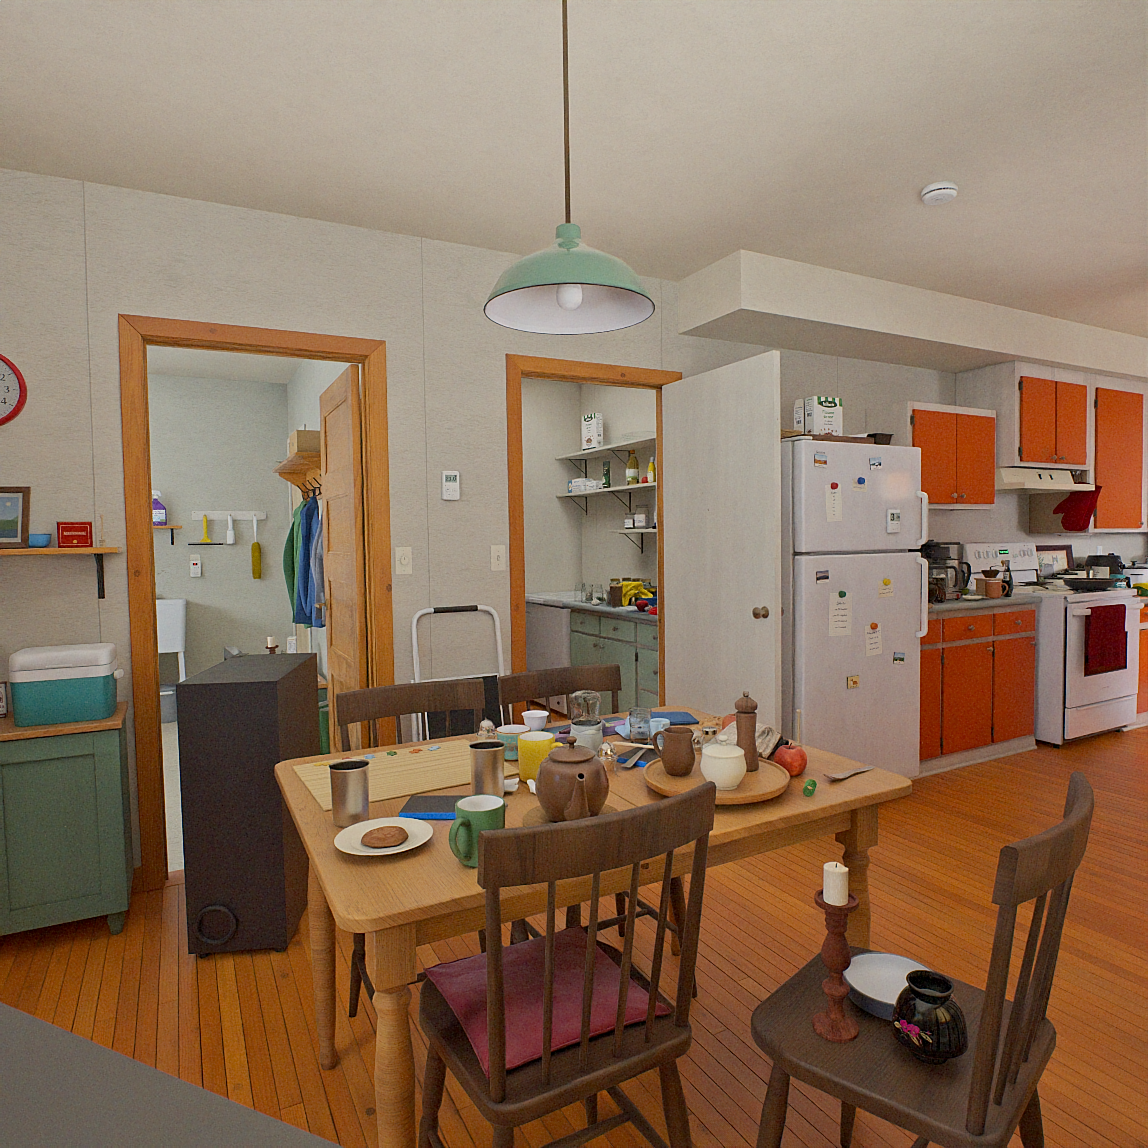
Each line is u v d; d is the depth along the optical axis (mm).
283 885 2334
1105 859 2922
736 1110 1680
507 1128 1146
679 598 3725
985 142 2467
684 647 3702
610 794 1586
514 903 1280
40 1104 179
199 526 5874
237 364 5441
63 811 2365
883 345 4114
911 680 3578
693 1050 1883
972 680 4137
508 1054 1199
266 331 2915
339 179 2668
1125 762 4134
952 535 4889
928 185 2775
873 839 1664
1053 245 3374
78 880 2389
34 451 2592
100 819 2407
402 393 3187
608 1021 1274
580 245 1616
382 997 1177
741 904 2632
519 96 2181
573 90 2156
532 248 3349
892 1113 1100
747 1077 1784
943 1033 1152
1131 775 3913
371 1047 1911
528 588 6029
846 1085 1145
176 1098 181
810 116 2306
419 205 2893
